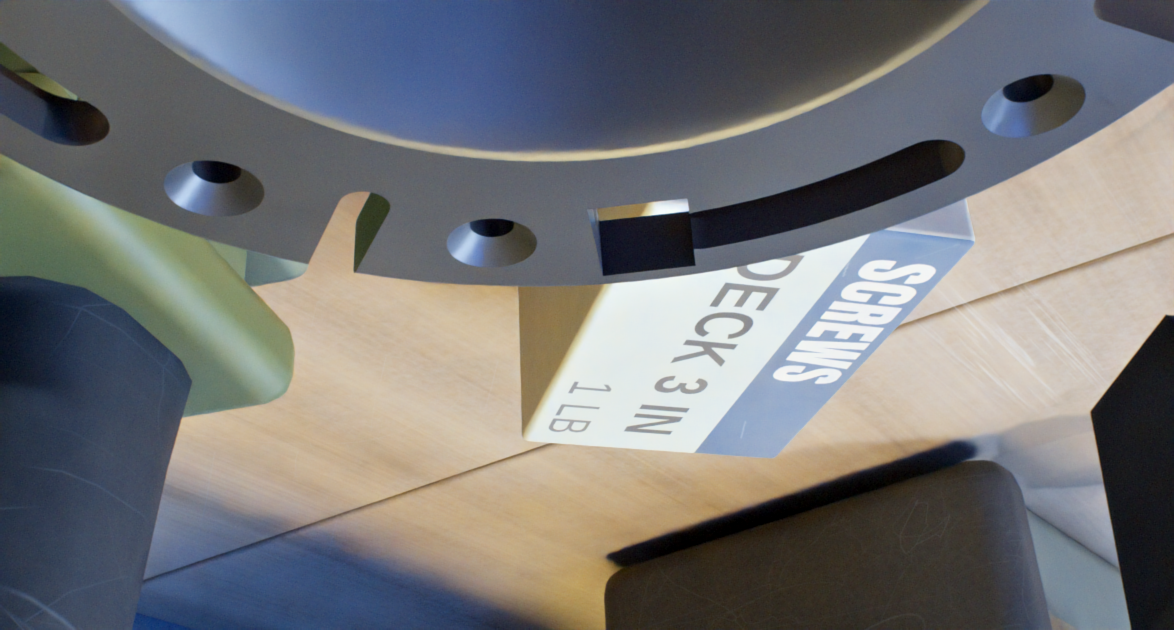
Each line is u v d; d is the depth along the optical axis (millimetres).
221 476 500
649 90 179
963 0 161
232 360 276
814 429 490
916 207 196
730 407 349
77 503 238
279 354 288
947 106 176
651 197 191
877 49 169
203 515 530
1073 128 182
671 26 177
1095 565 565
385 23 173
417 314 406
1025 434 502
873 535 507
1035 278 406
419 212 191
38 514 231
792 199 202
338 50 171
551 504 538
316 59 170
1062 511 572
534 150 181
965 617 473
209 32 161
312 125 173
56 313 245
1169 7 171
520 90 179
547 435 358
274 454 486
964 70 170
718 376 334
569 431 357
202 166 189
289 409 456
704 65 178
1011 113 182
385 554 577
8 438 237
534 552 583
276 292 391
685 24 177
